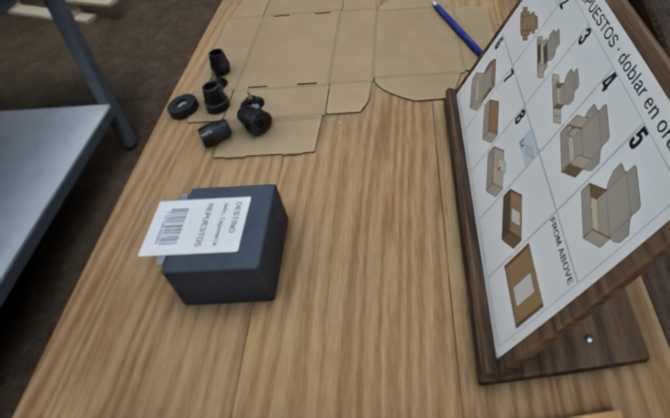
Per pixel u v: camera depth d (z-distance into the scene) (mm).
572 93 547
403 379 501
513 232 550
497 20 1065
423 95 866
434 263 613
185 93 870
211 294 547
